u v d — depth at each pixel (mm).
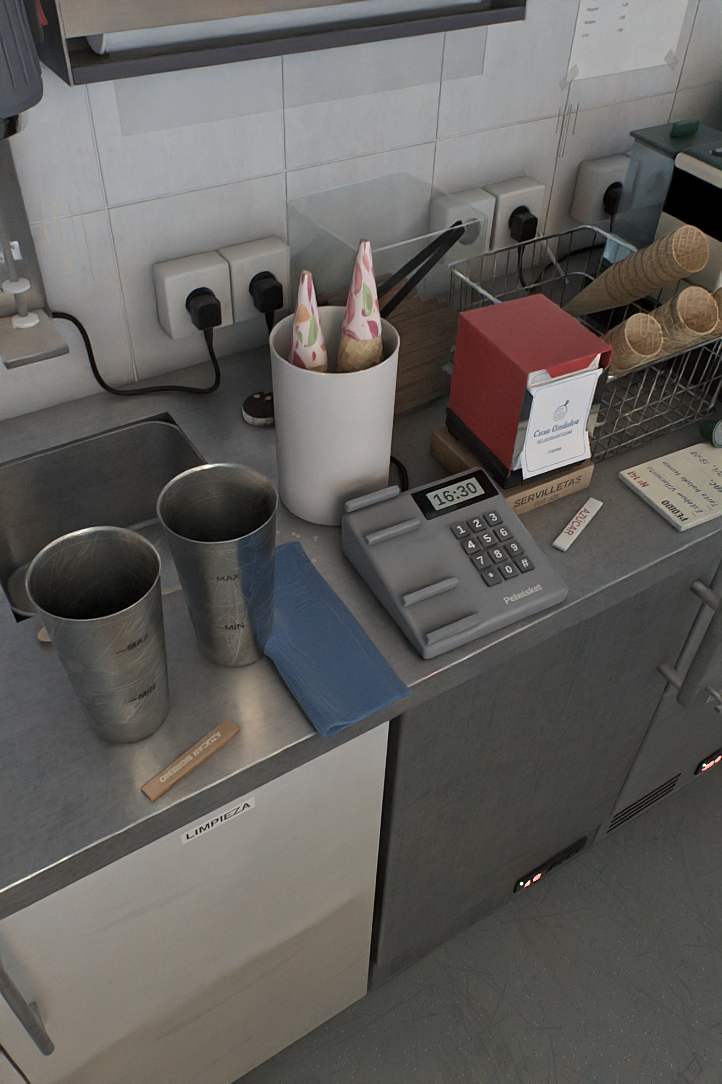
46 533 1104
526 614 863
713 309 974
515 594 861
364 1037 1442
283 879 971
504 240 1288
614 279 1114
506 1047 1438
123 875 786
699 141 1121
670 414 1127
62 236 981
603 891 1632
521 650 886
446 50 1002
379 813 1002
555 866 1552
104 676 677
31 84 750
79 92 902
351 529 881
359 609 872
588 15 1179
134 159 973
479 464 988
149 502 1163
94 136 938
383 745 905
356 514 886
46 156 922
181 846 810
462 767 1055
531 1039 1448
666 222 1135
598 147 1335
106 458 1091
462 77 1034
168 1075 1143
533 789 1238
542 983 1511
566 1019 1471
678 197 1105
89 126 927
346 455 889
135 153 970
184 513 761
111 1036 977
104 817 704
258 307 1104
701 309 984
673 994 1505
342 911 1123
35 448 1040
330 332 927
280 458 935
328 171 1112
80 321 1054
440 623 830
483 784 1125
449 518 900
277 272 1111
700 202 1079
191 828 800
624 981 1518
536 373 866
